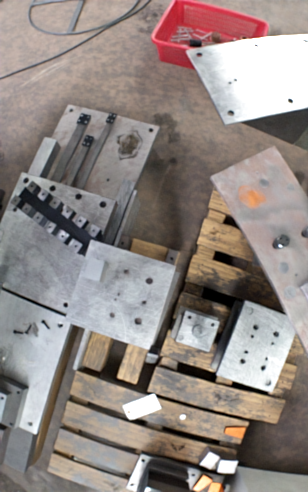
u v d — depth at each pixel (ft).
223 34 4.833
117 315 2.544
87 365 3.738
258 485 3.138
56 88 4.720
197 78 4.705
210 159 4.508
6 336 3.308
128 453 3.577
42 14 5.011
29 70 4.795
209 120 4.595
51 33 4.867
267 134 4.559
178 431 4.012
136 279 2.580
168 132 4.572
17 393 3.068
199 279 3.861
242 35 4.721
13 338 3.304
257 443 3.963
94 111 4.056
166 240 4.360
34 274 3.396
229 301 4.243
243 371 3.203
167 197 4.439
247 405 3.645
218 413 4.040
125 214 3.790
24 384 3.234
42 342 3.298
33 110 4.671
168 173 4.485
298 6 5.001
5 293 3.372
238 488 3.206
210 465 3.359
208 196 4.435
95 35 4.843
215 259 4.319
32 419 3.178
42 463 3.943
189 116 4.607
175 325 3.696
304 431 3.966
